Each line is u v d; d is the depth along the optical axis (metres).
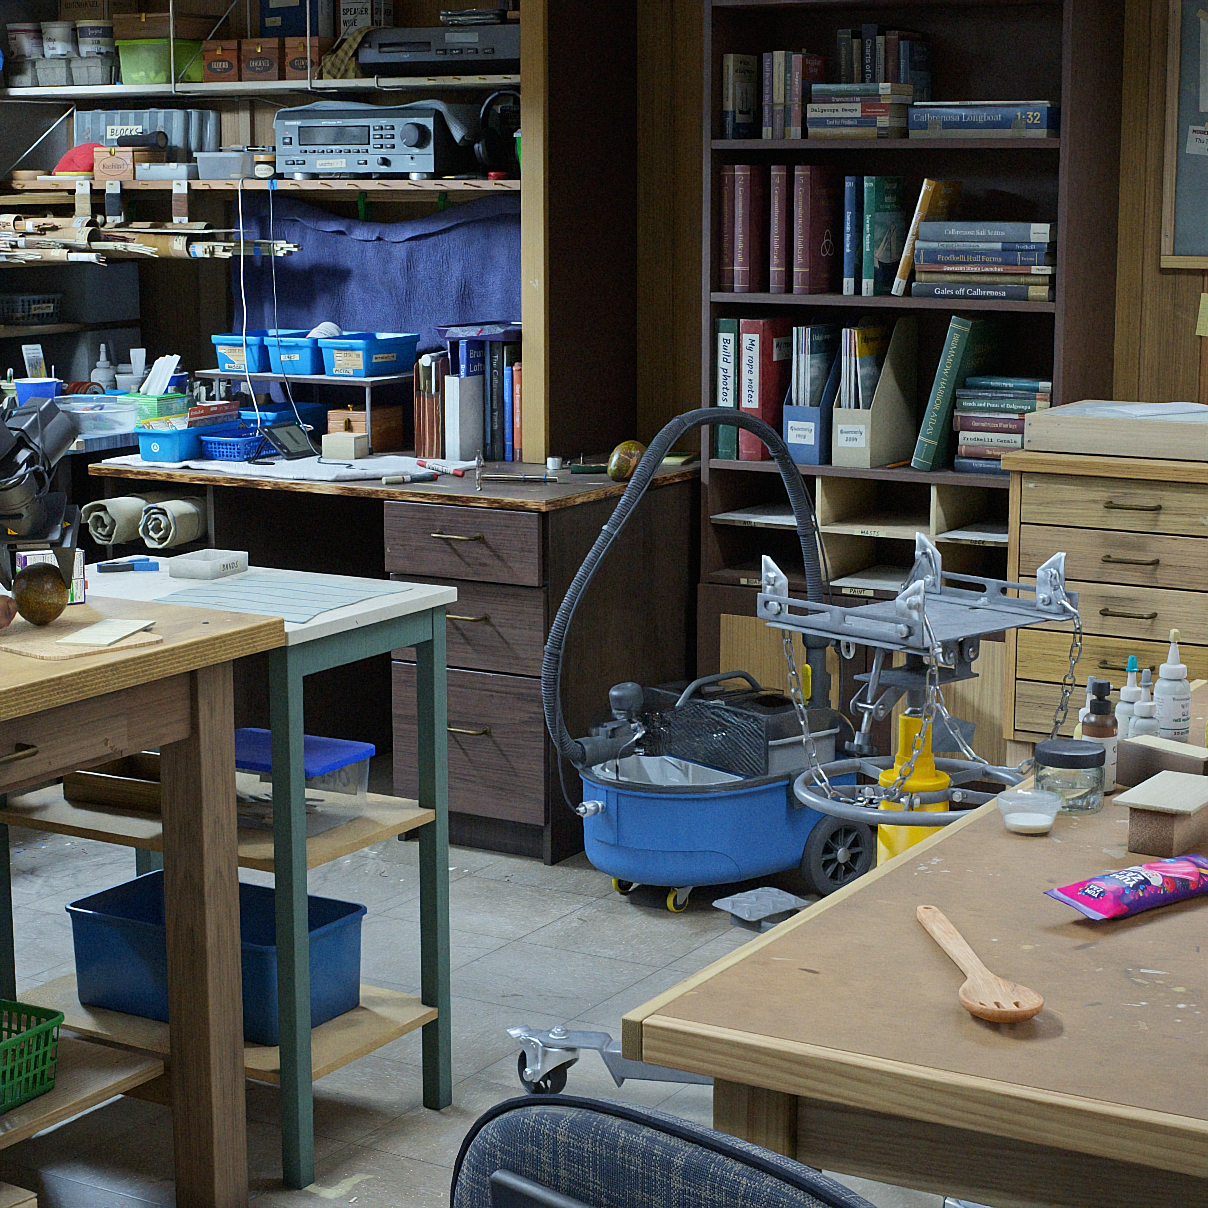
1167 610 4.353
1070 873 2.167
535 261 5.250
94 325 6.012
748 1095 1.819
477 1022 4.013
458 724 4.953
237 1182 3.262
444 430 5.402
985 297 4.860
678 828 4.502
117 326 6.084
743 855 4.545
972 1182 1.749
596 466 5.150
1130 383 5.038
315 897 3.643
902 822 3.326
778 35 5.295
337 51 5.444
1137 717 2.539
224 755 3.160
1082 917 2.040
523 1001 4.114
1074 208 4.755
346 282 5.856
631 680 5.129
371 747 3.493
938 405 4.943
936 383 4.940
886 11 5.161
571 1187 1.307
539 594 4.807
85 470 6.501
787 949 1.959
